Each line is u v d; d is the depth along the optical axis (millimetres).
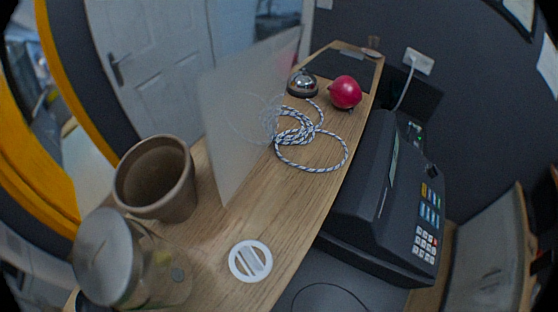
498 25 214
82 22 440
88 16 387
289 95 443
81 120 736
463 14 337
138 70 874
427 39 548
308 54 973
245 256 213
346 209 276
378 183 294
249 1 1563
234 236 232
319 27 828
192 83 1352
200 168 301
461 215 959
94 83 740
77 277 66
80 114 712
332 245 361
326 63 581
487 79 424
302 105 417
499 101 418
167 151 227
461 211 943
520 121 336
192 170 194
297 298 355
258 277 196
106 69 666
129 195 181
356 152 369
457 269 743
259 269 191
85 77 657
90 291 64
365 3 610
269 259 211
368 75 548
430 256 274
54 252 547
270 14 1942
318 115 396
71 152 1549
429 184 389
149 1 668
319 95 448
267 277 199
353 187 303
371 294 346
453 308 523
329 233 354
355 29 734
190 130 1562
